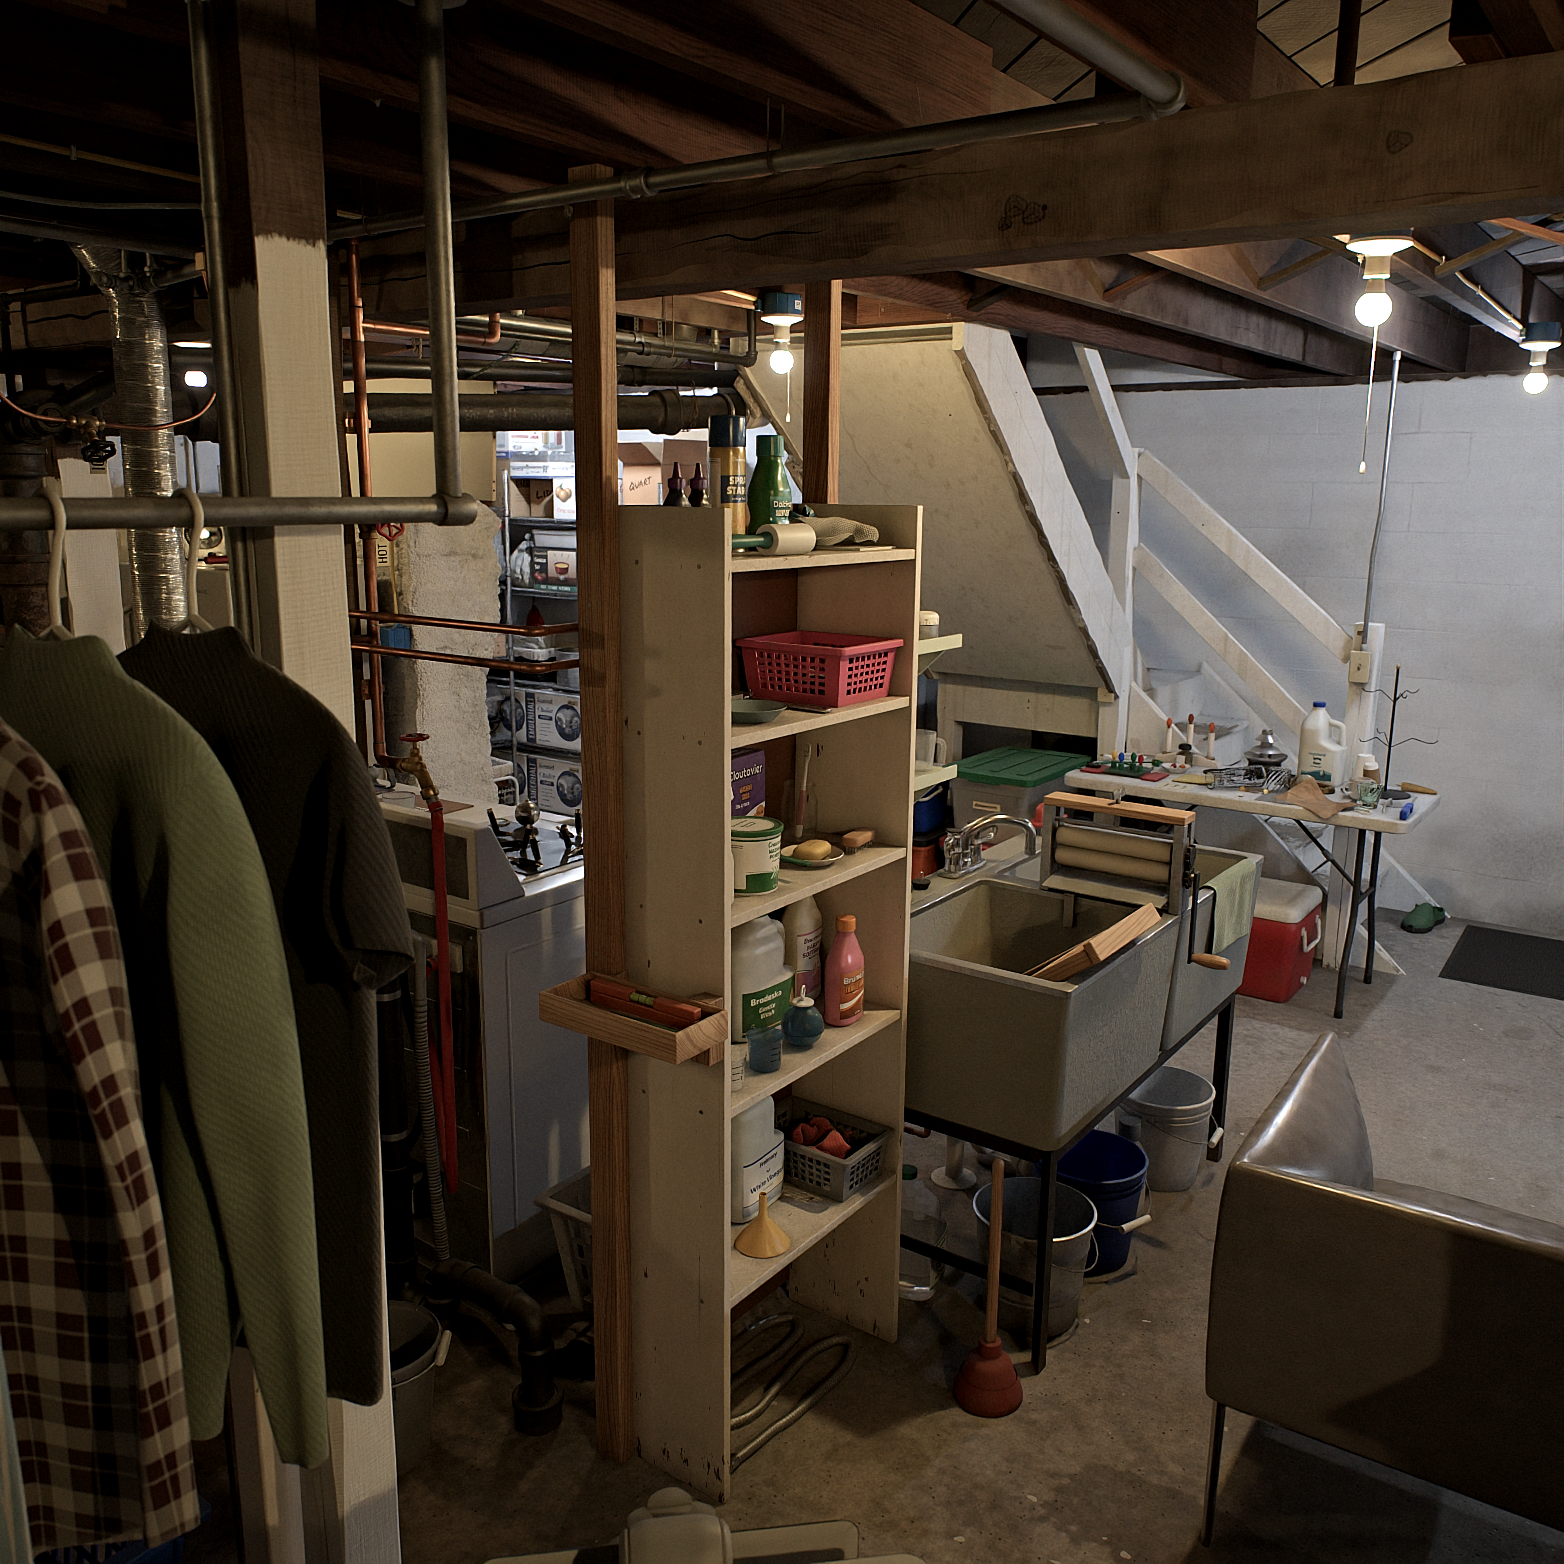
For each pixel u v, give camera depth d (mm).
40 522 1089
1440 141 1557
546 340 3589
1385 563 5760
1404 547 5707
